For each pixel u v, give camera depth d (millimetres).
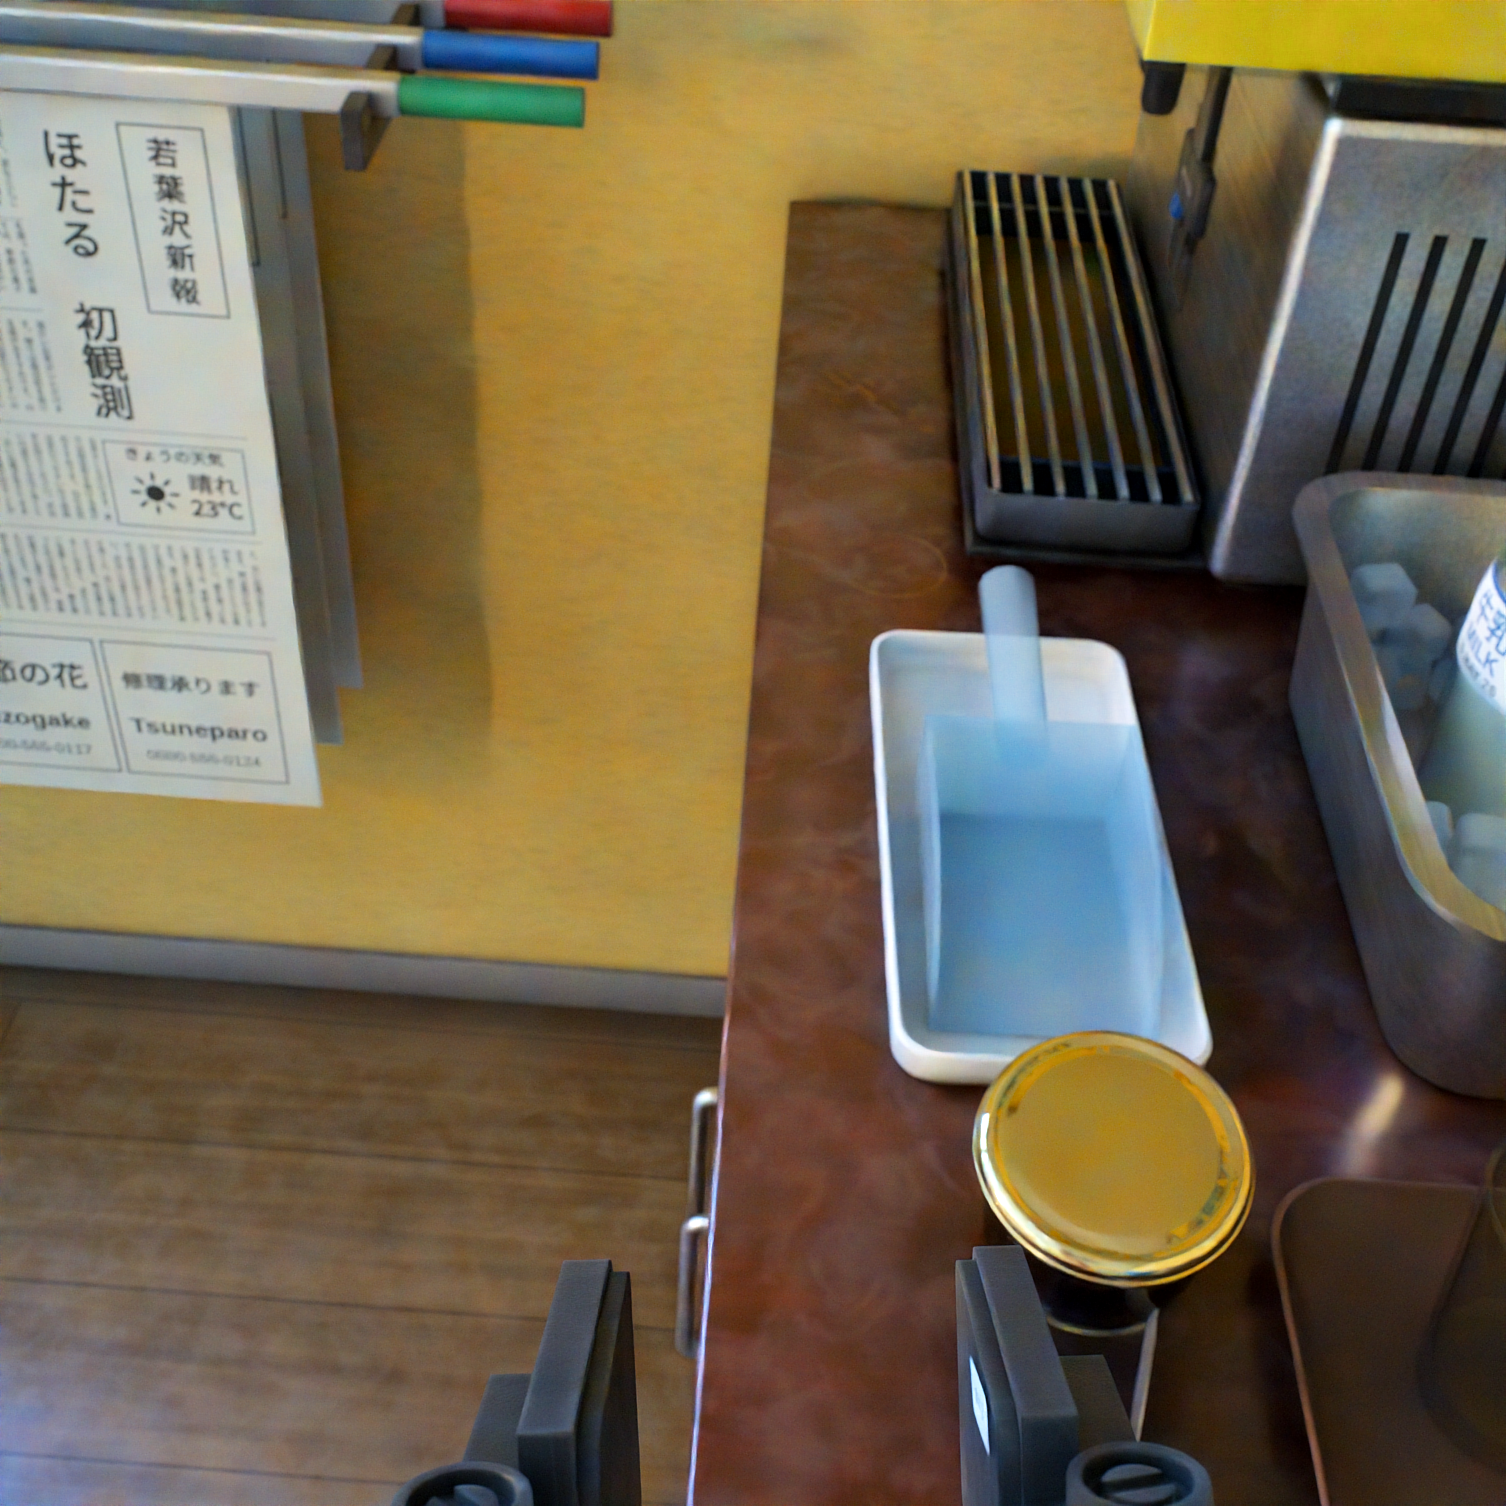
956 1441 555
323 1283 1541
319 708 1381
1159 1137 556
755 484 1399
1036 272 1109
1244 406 831
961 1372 196
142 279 1081
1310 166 754
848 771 787
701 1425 555
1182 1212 540
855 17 1169
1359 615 722
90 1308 1513
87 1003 1760
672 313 1310
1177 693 840
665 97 1209
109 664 1273
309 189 1264
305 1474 1414
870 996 690
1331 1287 595
